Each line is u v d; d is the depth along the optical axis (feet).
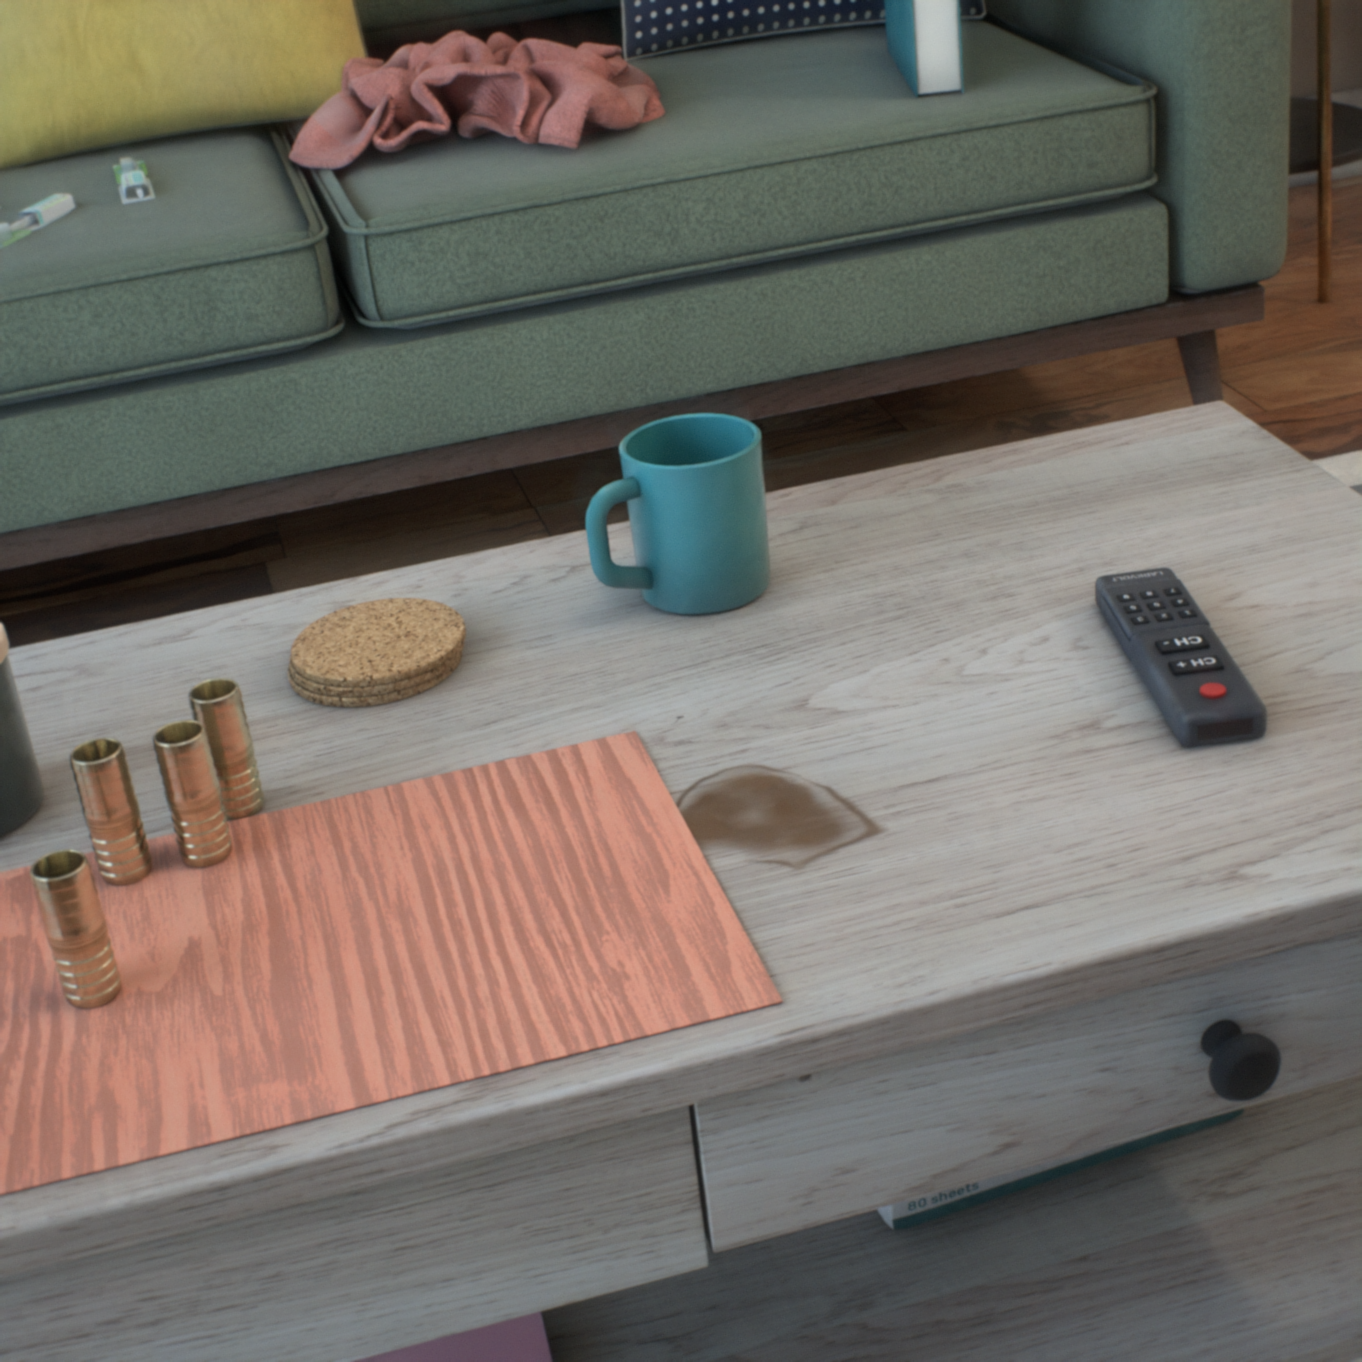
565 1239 3.142
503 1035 3.095
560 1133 3.007
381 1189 3.017
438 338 7.186
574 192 7.088
